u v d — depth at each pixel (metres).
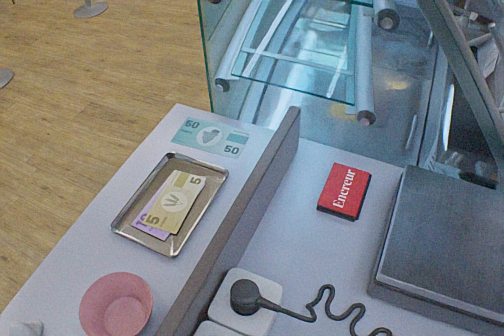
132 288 0.519
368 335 0.480
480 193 0.547
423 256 0.485
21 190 1.913
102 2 3.339
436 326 0.488
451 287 0.453
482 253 0.481
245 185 0.539
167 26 2.980
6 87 2.554
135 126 2.201
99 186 1.912
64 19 3.202
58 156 2.067
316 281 0.544
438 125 0.817
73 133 2.188
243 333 0.461
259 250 0.582
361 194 0.624
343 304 0.519
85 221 0.628
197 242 0.595
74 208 1.825
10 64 2.761
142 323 0.502
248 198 0.524
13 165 2.037
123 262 0.575
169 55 2.688
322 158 0.701
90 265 0.573
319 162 0.695
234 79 0.758
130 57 2.700
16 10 3.440
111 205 0.649
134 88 2.447
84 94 2.435
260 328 0.462
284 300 0.527
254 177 0.548
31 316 0.518
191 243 0.594
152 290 0.544
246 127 0.764
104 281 0.509
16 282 1.563
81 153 2.075
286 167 0.672
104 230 0.615
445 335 0.478
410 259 0.483
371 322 0.499
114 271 0.566
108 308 0.517
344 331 0.493
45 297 0.538
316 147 0.720
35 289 0.546
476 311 0.438
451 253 0.485
